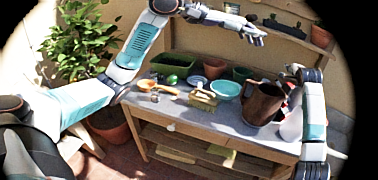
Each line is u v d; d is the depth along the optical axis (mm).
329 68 522
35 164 79
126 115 811
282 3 423
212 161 806
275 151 490
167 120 676
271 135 517
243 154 823
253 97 479
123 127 1197
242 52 759
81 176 1158
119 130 1186
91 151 1247
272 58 694
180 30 817
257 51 711
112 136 1241
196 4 255
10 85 642
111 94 390
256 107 474
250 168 756
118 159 1319
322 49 388
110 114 1268
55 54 615
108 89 378
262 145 500
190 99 633
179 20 767
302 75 323
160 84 751
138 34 304
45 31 720
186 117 592
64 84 1106
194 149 868
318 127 264
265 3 469
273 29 473
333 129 690
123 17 878
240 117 589
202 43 828
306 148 260
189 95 606
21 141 84
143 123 1640
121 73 392
